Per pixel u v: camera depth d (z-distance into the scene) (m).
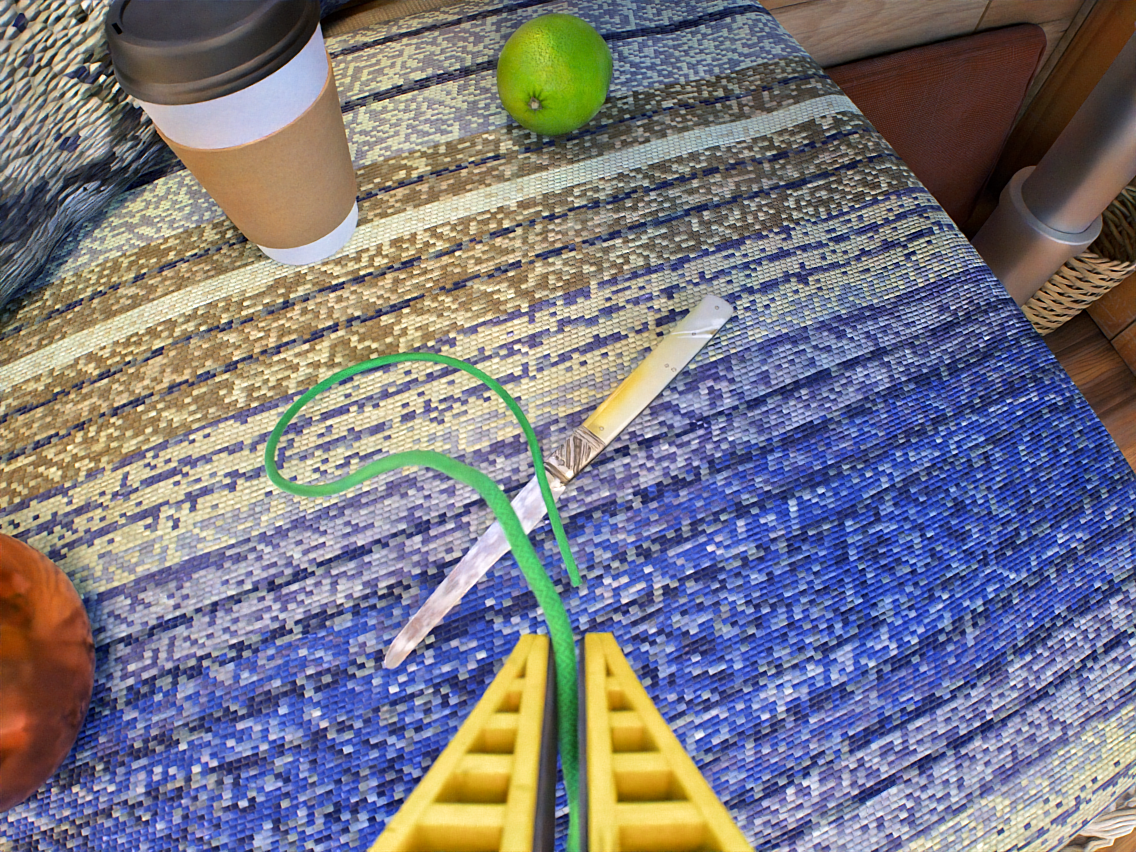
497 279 0.267
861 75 0.629
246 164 0.206
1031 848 0.197
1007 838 0.196
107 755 0.196
